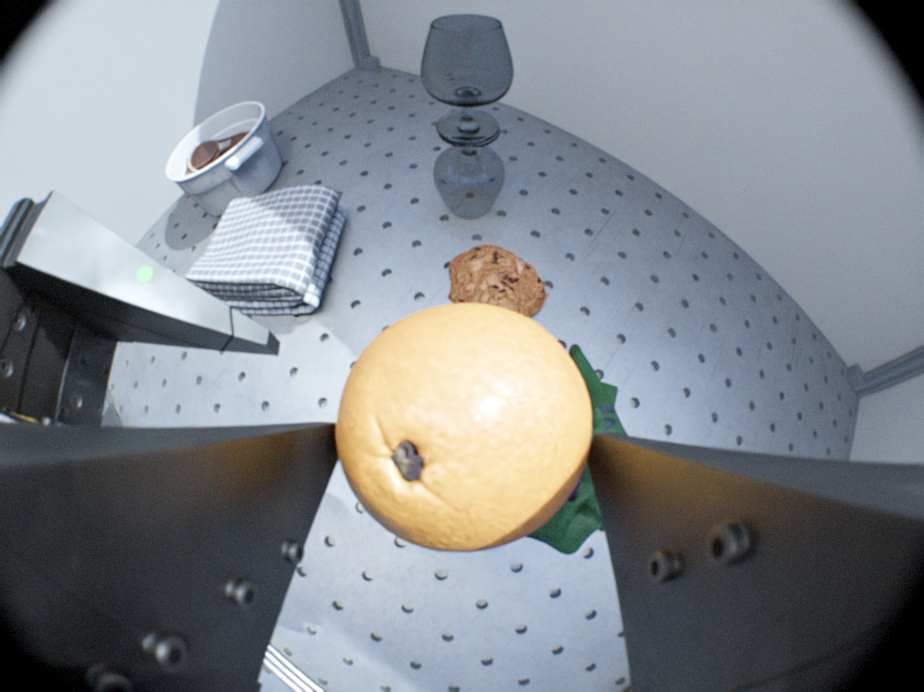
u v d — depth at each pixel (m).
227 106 0.439
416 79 0.550
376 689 0.231
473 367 0.072
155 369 0.363
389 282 0.386
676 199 0.423
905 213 0.118
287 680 0.216
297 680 0.217
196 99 0.379
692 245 0.394
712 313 0.358
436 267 0.390
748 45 0.171
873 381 0.253
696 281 0.382
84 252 0.055
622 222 0.407
